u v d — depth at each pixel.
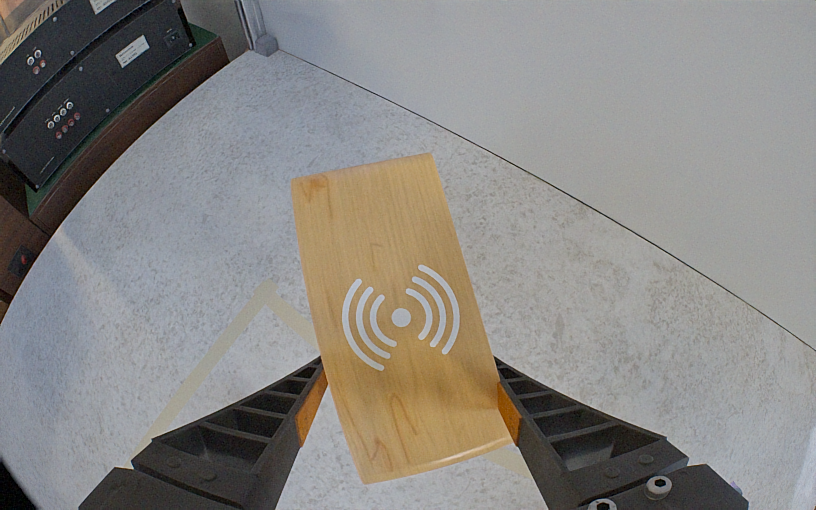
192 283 0.279
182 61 0.486
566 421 0.092
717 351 0.263
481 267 0.321
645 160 0.282
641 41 0.212
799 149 0.163
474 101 0.362
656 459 0.054
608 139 0.294
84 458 0.122
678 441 0.208
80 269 0.255
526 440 0.086
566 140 0.326
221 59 0.566
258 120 0.412
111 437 0.156
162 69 0.470
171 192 0.337
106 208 0.309
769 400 0.211
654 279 0.319
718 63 0.181
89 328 0.219
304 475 0.192
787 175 0.183
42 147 0.275
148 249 0.291
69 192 0.345
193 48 0.506
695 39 0.182
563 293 0.309
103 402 0.176
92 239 0.281
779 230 0.215
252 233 0.320
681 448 0.203
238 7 0.431
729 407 0.220
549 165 0.364
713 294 0.306
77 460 0.114
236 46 0.990
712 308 0.295
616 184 0.324
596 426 0.079
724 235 0.269
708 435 0.205
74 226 0.284
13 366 0.132
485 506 0.187
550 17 0.245
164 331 0.244
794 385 0.212
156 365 0.222
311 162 0.378
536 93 0.309
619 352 0.272
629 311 0.297
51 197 0.308
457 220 0.349
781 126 0.168
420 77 0.382
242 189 0.350
